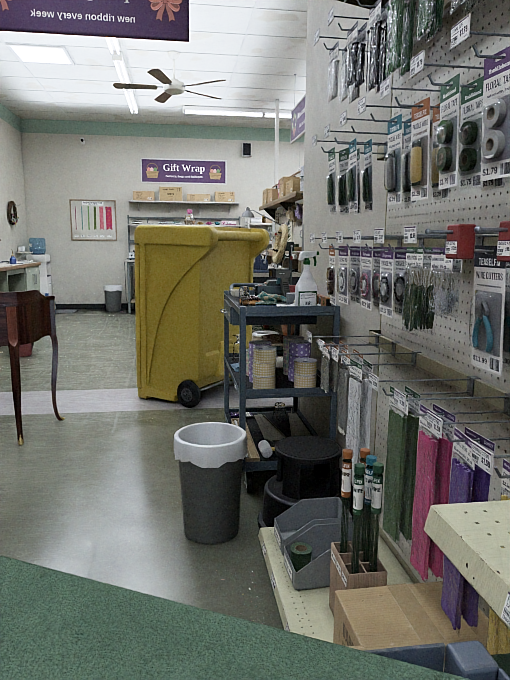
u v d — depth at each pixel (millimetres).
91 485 2659
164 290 3886
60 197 9282
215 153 9512
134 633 201
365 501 1426
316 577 1626
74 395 4218
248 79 6760
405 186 1295
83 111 8480
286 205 6324
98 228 9447
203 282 3828
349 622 1145
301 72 6468
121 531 2238
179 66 6283
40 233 9337
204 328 3904
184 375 3931
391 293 1300
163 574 1950
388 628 1125
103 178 9325
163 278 3874
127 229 9527
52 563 2011
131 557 2053
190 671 183
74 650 192
